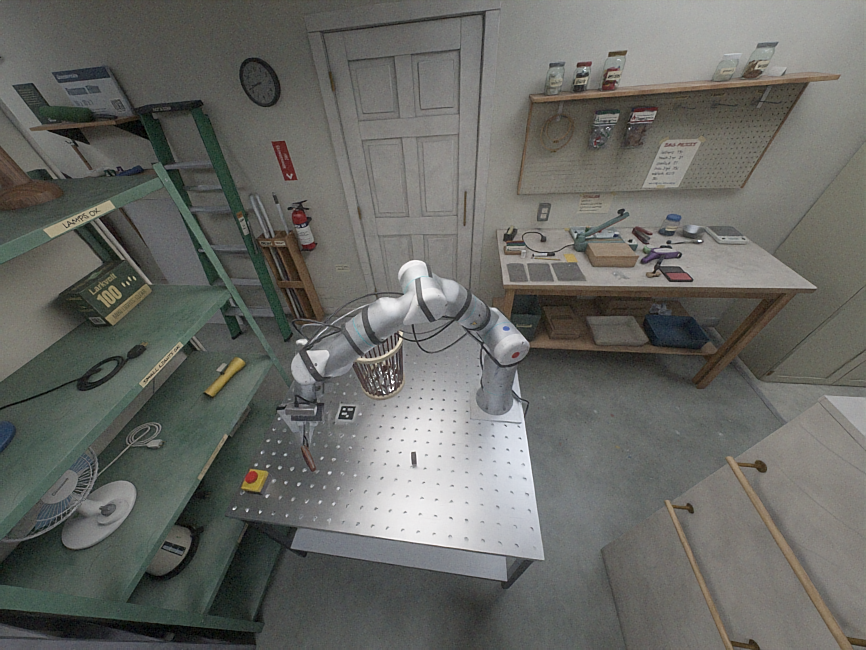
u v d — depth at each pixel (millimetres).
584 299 2502
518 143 1837
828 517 594
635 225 2070
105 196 755
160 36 1719
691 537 937
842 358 1905
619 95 1494
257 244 2387
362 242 2433
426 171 2023
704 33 1432
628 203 1981
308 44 1655
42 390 830
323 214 2328
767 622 703
